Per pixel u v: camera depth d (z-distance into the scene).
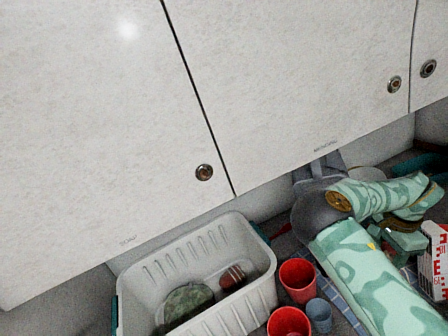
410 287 0.315
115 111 0.448
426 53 0.603
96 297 0.821
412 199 0.510
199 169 0.535
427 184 0.532
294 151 0.591
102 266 0.952
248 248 0.947
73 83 0.416
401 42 0.573
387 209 0.487
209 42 0.455
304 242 0.394
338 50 0.534
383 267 0.324
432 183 0.542
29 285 0.514
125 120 0.458
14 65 0.388
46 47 0.390
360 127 0.624
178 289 0.903
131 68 0.432
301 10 0.483
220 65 0.474
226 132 0.524
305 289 0.742
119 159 0.479
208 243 0.955
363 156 1.191
